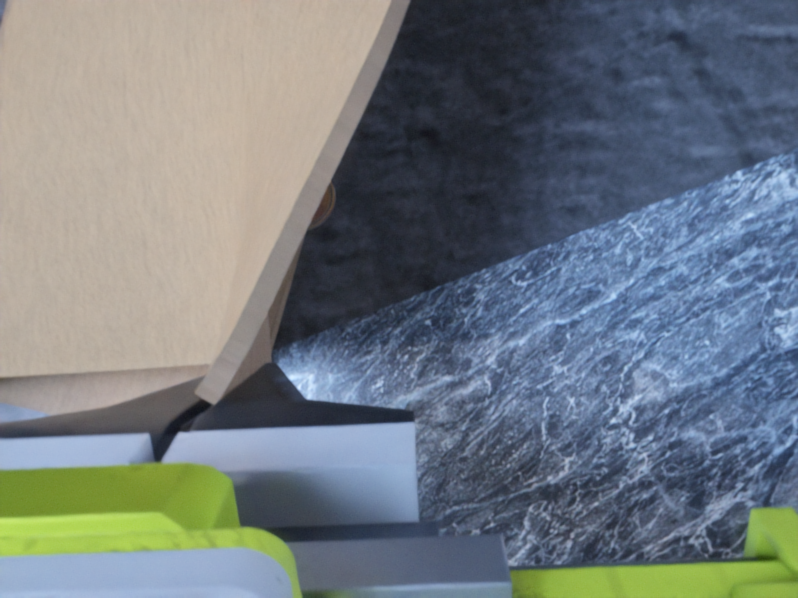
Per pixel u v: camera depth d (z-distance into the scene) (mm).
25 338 190
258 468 94
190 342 188
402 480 95
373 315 230
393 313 230
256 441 101
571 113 236
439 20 248
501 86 241
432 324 228
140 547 65
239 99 168
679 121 232
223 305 184
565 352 222
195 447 100
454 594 74
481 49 244
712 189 227
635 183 230
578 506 213
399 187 237
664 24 239
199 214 183
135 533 67
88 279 189
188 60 178
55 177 191
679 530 209
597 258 227
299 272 235
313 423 110
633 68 237
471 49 244
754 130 229
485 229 231
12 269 191
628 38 240
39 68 194
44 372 189
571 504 213
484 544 80
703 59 236
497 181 234
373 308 230
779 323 218
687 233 226
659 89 235
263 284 116
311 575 76
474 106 240
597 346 221
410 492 95
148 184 186
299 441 100
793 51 233
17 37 201
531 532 213
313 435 102
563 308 225
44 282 190
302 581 76
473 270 229
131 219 188
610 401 218
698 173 228
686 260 224
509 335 225
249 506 96
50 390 229
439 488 218
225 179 175
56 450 101
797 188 225
